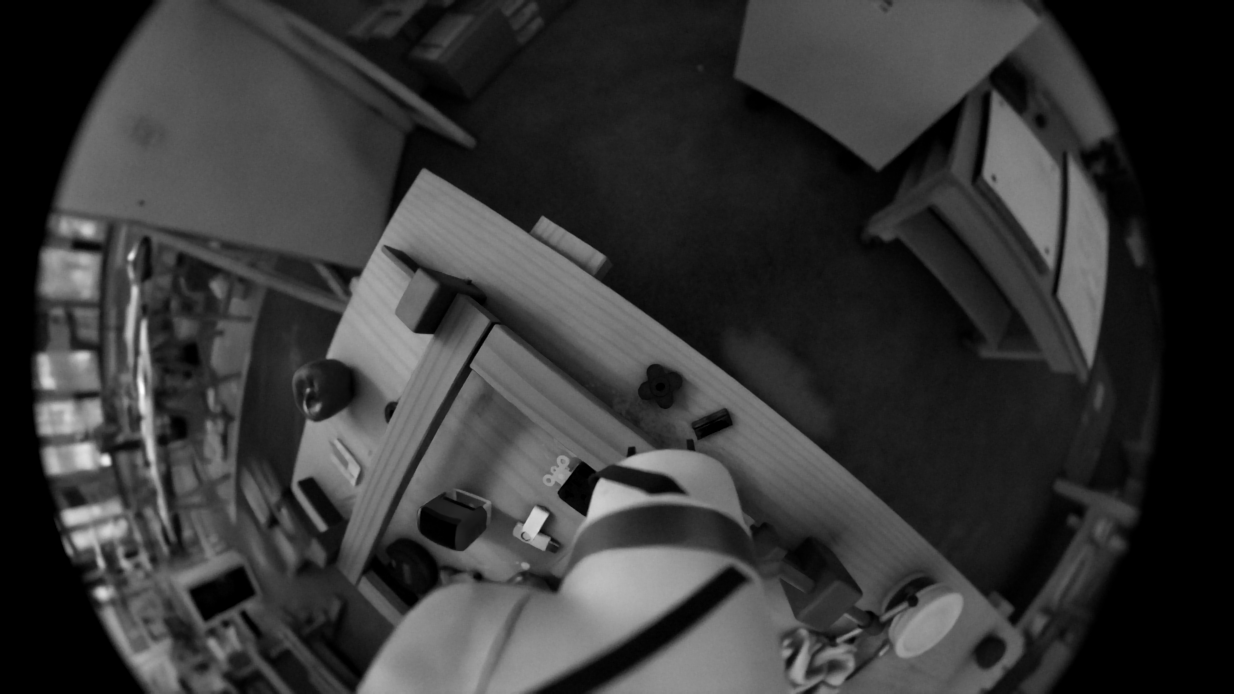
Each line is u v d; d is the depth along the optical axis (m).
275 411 1.479
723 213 0.986
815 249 0.928
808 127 0.908
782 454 0.279
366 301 0.370
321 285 1.348
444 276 0.280
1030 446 0.684
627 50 1.028
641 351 0.304
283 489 1.503
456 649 0.057
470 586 0.085
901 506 0.860
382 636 1.378
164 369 1.516
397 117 1.105
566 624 0.069
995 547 0.711
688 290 1.015
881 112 0.547
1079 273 0.252
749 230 0.972
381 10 0.648
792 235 0.943
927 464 0.839
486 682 0.050
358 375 0.375
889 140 0.603
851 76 0.522
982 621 0.196
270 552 1.648
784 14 0.482
